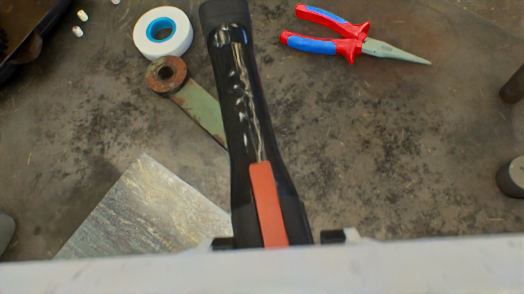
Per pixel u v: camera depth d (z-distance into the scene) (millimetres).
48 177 521
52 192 513
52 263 119
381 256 106
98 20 605
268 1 578
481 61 504
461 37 519
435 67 509
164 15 567
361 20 547
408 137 481
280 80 529
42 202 509
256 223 156
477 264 97
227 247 154
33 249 489
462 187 452
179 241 468
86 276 107
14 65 570
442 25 529
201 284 96
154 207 487
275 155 178
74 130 541
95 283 101
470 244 110
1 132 555
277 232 151
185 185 492
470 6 1513
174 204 485
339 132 494
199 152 507
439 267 96
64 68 580
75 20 610
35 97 569
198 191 489
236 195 168
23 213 507
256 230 155
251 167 162
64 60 586
